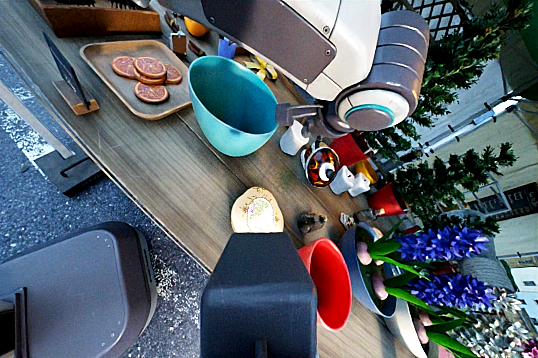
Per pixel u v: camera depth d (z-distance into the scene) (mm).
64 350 302
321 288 247
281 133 456
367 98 98
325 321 177
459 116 1671
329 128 176
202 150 275
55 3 222
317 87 117
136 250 506
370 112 103
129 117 225
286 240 54
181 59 352
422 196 425
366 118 110
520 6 192
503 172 1686
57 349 296
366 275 279
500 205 1842
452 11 1215
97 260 405
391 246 230
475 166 334
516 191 1656
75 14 209
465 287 172
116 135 204
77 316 338
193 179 242
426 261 232
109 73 230
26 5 196
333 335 257
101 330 353
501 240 2102
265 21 80
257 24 84
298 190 381
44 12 179
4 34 165
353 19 70
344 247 304
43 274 331
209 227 224
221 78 277
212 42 470
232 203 263
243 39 98
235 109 330
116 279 412
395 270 458
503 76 1271
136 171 200
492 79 1348
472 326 248
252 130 338
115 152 194
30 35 184
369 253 278
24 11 191
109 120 206
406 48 83
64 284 347
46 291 323
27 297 299
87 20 226
